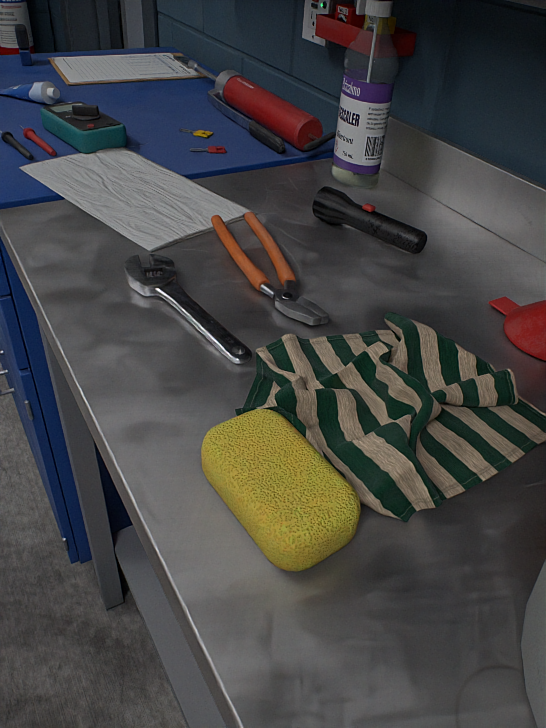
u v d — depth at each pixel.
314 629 0.354
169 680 0.993
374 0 0.751
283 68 1.168
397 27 0.876
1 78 1.215
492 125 0.786
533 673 0.315
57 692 1.152
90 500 1.063
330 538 0.370
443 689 0.332
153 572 1.143
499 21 0.736
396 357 0.535
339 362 0.552
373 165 0.859
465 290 0.671
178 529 0.403
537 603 0.324
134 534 1.206
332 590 0.375
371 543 0.403
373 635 0.353
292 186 0.872
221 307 0.614
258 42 1.220
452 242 0.762
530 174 0.757
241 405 0.501
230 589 0.371
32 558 1.371
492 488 0.447
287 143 1.015
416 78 0.879
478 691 0.332
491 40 0.753
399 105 0.924
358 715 0.319
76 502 1.163
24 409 1.160
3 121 1.015
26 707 1.128
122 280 0.643
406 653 0.346
